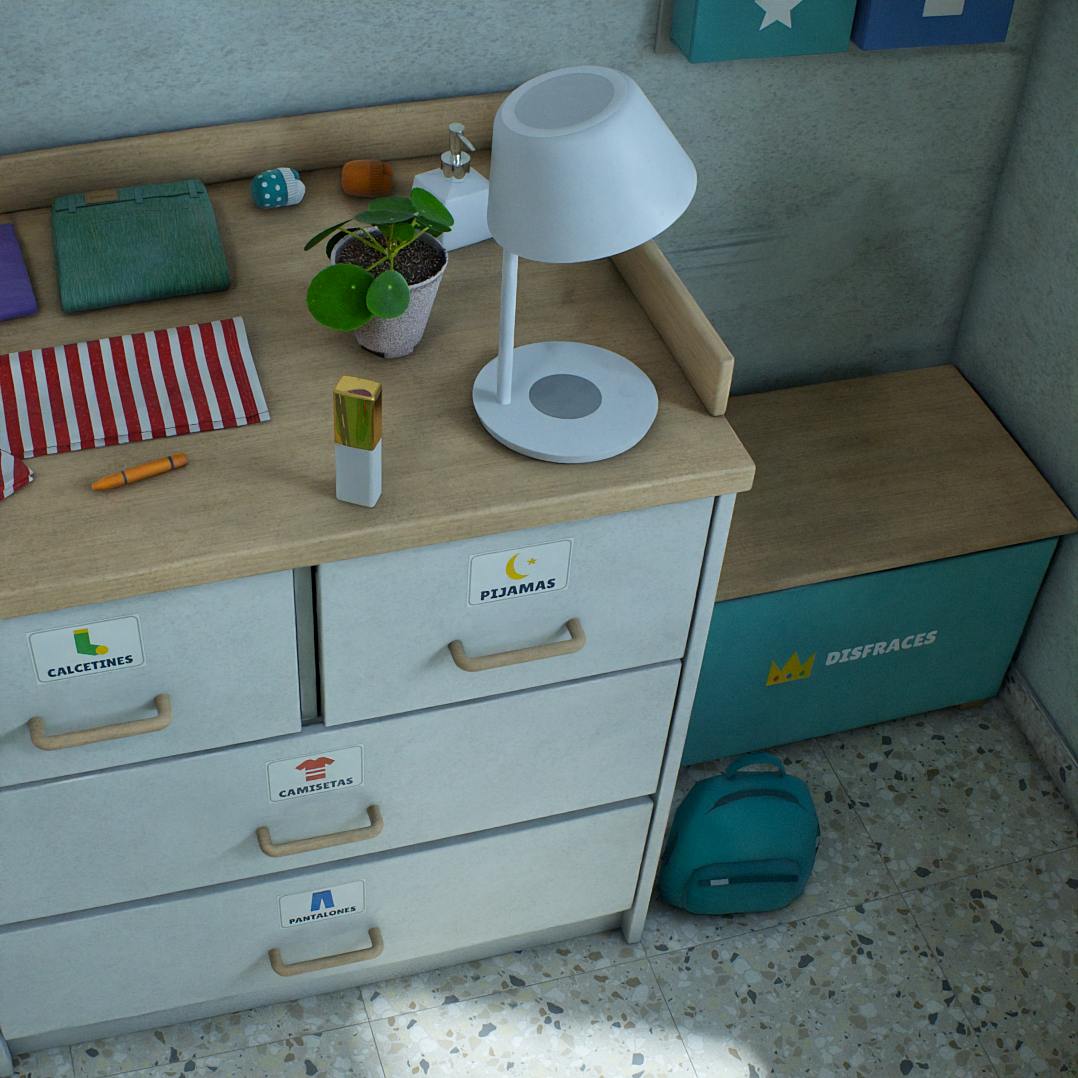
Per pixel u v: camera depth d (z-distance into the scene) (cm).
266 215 190.6
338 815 184.6
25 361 165.2
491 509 153.8
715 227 224.7
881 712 246.5
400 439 160.9
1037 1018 213.8
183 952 196.3
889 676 240.3
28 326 174.3
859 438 235.7
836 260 234.7
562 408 162.1
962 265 241.7
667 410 164.9
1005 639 242.1
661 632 176.7
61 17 178.6
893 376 246.8
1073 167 212.9
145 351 167.4
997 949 222.0
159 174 192.6
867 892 229.4
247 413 162.4
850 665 235.5
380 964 209.9
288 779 177.5
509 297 153.2
